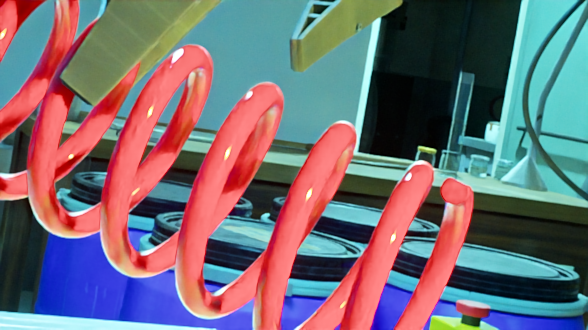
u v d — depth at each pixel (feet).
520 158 23.506
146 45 1.375
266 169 11.216
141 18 1.367
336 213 10.543
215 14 13.888
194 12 1.681
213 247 7.747
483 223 12.163
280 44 14.185
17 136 12.529
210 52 13.919
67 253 9.491
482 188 12.467
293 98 14.313
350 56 14.491
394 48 33.794
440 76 36.408
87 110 13.529
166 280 7.831
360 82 14.571
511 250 12.305
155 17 1.364
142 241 8.196
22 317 4.723
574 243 12.545
